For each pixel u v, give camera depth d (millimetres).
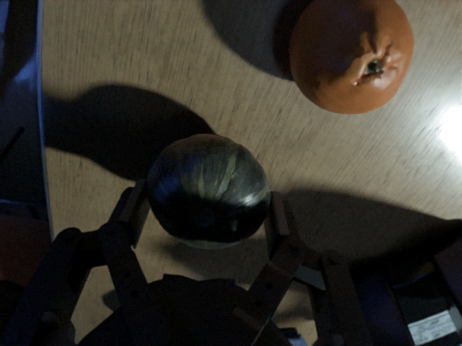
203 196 129
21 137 1019
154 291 102
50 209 224
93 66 153
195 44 144
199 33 141
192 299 101
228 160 131
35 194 1195
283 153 181
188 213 137
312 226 219
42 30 141
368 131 168
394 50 94
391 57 95
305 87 121
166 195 134
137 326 83
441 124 162
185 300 100
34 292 93
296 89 156
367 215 209
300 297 280
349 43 97
